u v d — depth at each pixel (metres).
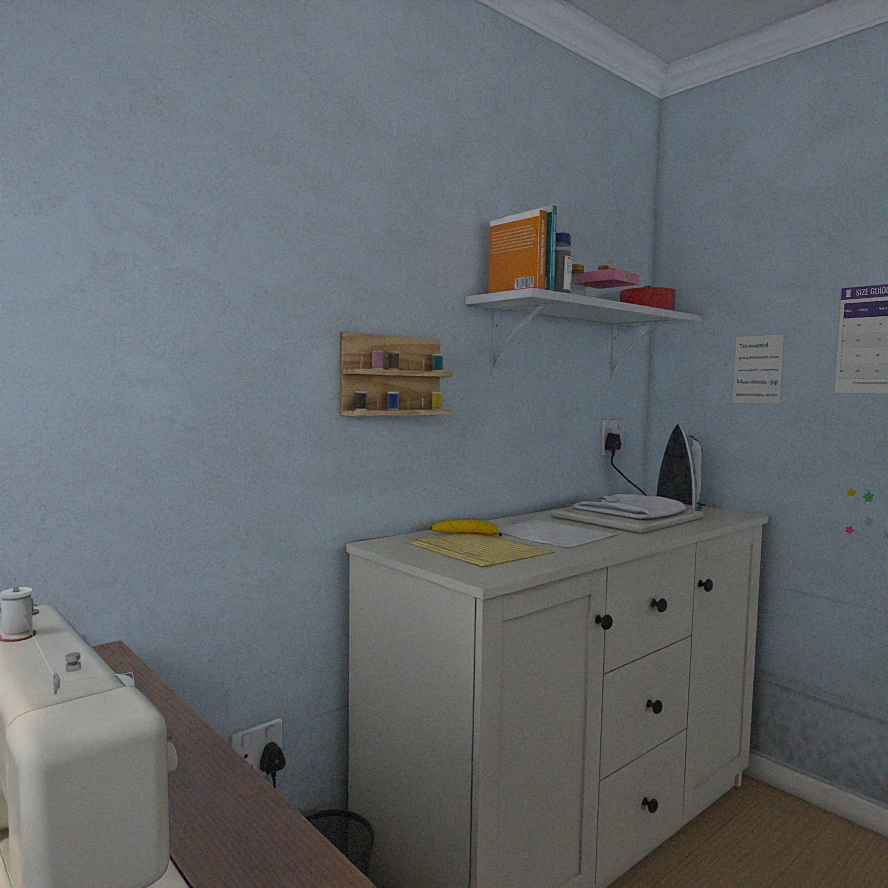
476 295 1.767
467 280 1.803
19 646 0.651
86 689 0.564
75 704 0.528
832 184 1.934
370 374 1.562
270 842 0.696
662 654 1.710
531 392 2.004
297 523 1.521
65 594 1.220
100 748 0.487
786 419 2.057
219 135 1.340
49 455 1.187
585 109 2.068
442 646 1.357
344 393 1.563
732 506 2.196
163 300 1.294
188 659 1.379
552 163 1.988
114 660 1.144
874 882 1.713
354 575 1.587
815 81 1.955
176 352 1.317
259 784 0.797
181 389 1.329
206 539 1.385
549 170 1.982
